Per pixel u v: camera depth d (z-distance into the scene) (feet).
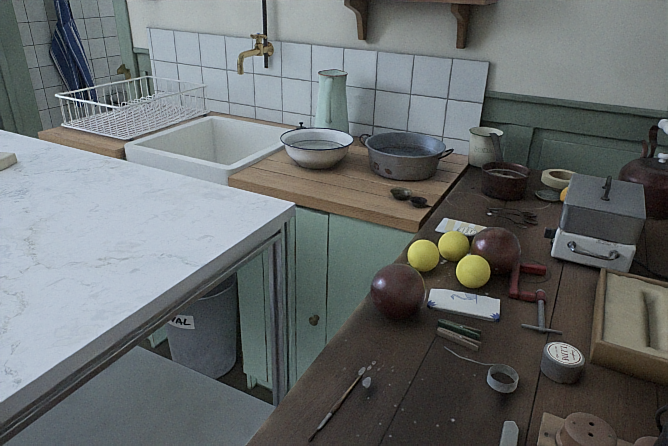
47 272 3.168
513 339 2.888
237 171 5.125
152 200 4.161
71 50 11.027
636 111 4.866
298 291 5.192
